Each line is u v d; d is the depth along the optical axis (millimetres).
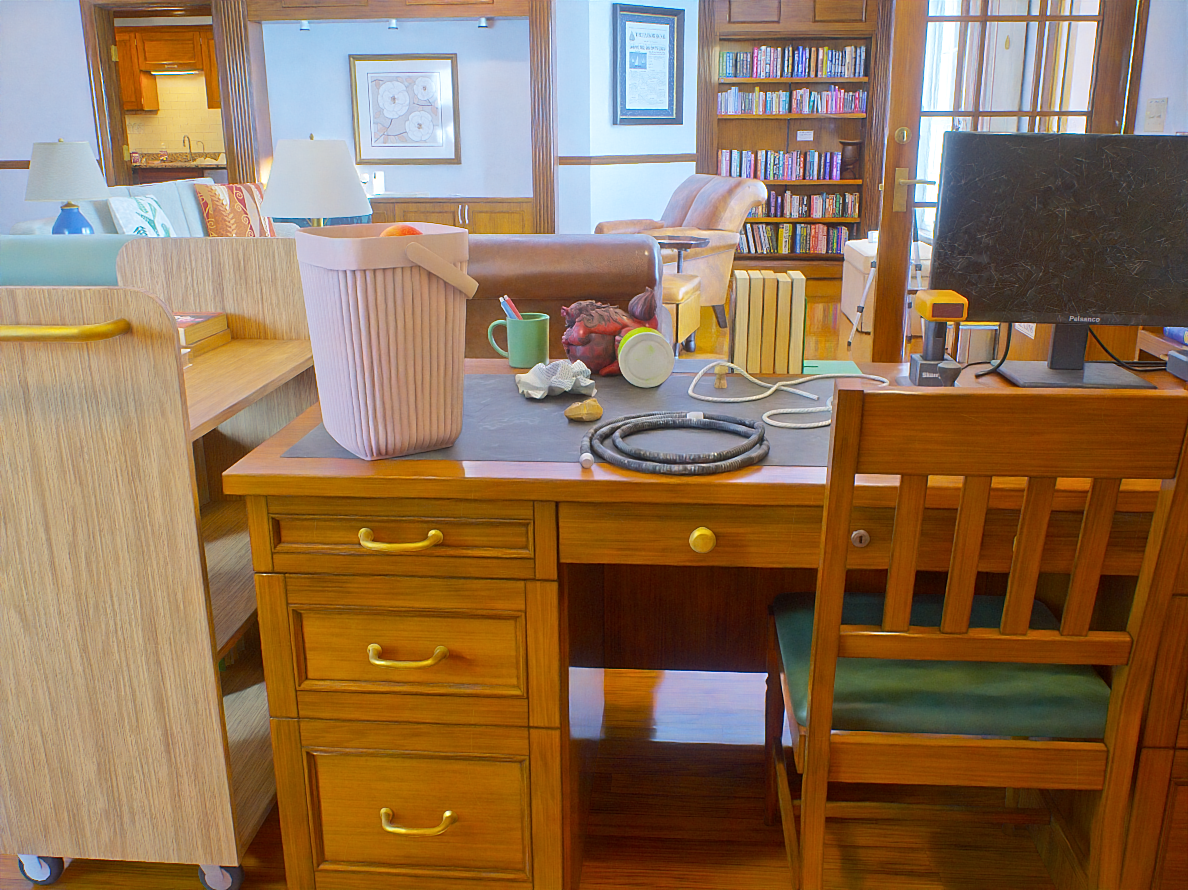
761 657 2256
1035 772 1402
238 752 1941
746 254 8825
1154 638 1308
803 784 1448
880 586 2190
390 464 1461
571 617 1548
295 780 1582
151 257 2101
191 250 2091
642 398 1805
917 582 2181
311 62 7471
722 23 8360
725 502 1386
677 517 1418
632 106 7642
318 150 3239
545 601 1468
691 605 2234
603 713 2288
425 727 1539
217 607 1733
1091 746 1395
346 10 7103
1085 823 1627
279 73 7509
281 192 3244
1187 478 1210
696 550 1398
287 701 1545
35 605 1560
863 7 8244
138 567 1529
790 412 1705
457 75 7392
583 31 7277
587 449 1469
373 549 1420
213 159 10748
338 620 1509
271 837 1889
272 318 2118
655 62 7694
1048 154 1777
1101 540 1267
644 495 1392
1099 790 1416
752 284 1944
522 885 1605
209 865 1717
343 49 7430
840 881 1770
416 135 7538
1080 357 1917
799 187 8933
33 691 1603
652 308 1972
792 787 2025
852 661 1541
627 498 1395
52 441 1483
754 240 9086
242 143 7308
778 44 8627
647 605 2242
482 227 7351
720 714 2281
